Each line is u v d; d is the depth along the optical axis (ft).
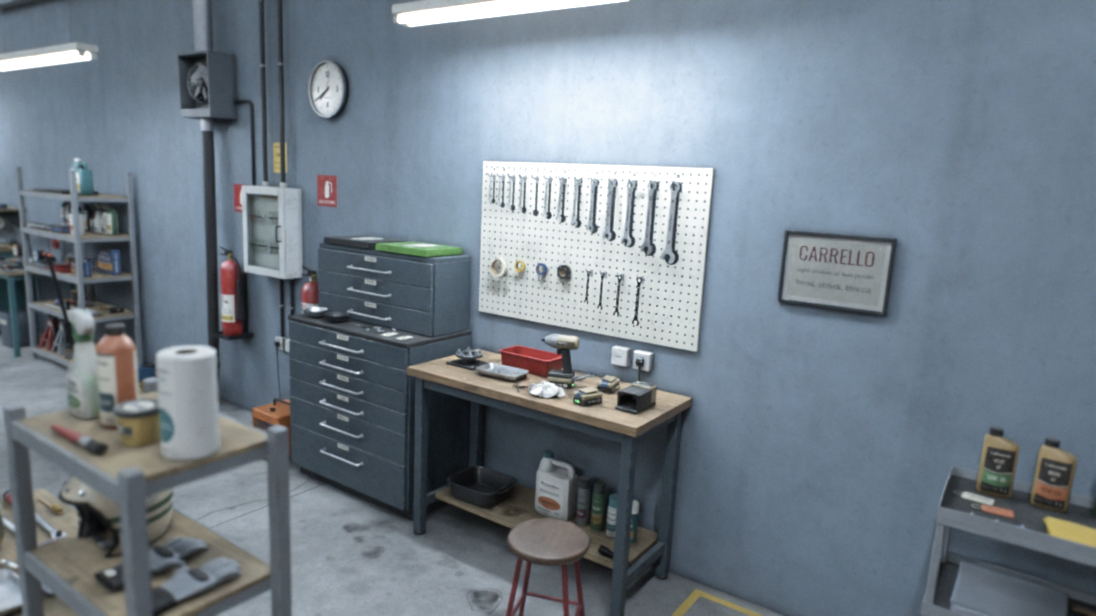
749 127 9.668
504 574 10.943
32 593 5.804
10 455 5.577
